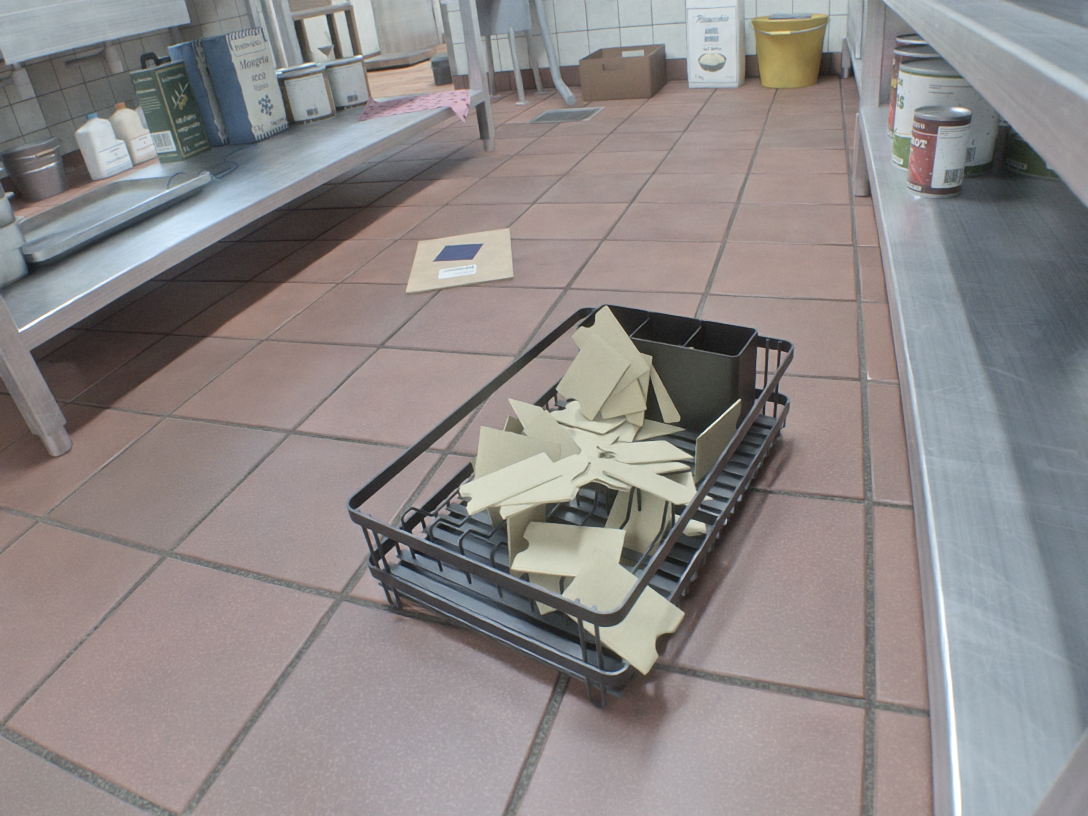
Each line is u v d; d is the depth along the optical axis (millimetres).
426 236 1645
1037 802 275
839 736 520
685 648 610
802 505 741
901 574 644
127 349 1320
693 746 531
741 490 704
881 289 1144
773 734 530
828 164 1779
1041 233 783
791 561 678
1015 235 785
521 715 574
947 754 305
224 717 600
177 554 798
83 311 1022
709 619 633
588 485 742
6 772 563
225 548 794
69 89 3306
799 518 726
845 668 570
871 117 1346
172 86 1793
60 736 593
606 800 503
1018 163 969
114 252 1187
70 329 1469
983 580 382
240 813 521
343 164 1588
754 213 1517
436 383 1055
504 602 641
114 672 653
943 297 674
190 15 3770
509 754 545
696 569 632
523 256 1455
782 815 476
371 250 1610
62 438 1008
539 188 1869
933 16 511
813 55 2660
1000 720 311
